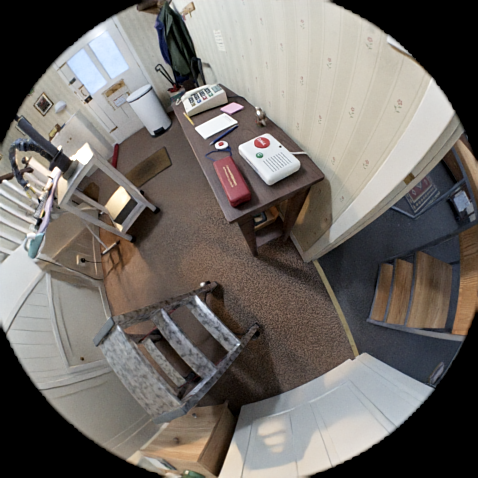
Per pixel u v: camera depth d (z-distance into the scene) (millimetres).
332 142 363
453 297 619
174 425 537
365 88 164
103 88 1141
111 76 1067
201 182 1477
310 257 961
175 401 338
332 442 219
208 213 1368
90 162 680
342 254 1095
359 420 262
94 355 773
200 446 334
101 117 1500
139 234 1433
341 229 512
